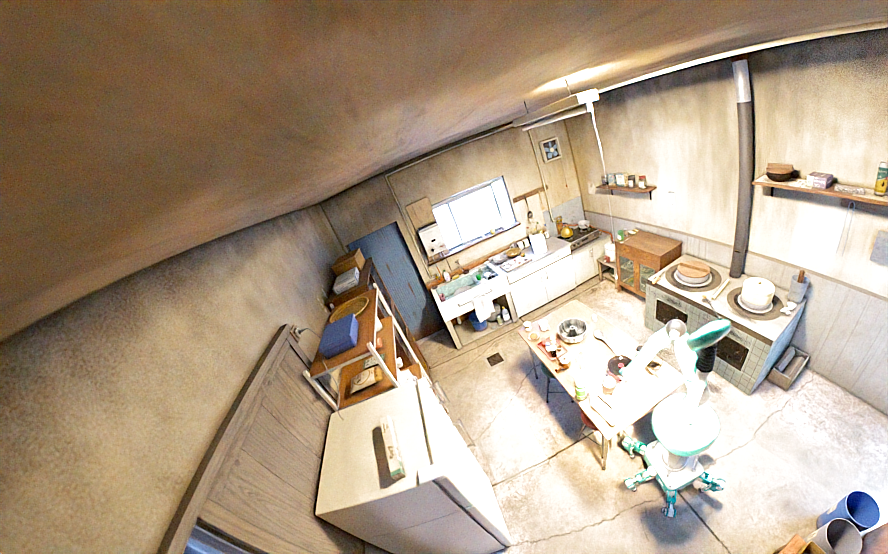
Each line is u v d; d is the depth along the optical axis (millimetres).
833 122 621
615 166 2794
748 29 428
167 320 661
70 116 84
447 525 1021
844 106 524
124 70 92
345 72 287
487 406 2626
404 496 839
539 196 3620
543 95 1322
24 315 211
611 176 2834
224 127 254
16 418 177
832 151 691
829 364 969
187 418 592
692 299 1787
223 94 193
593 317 2096
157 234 443
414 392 1263
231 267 1107
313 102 332
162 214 368
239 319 1035
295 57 203
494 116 1693
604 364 1709
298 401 1153
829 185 746
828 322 963
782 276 1296
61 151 98
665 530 1052
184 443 542
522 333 2393
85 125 101
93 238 241
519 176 3459
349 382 1579
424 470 860
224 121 241
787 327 1132
